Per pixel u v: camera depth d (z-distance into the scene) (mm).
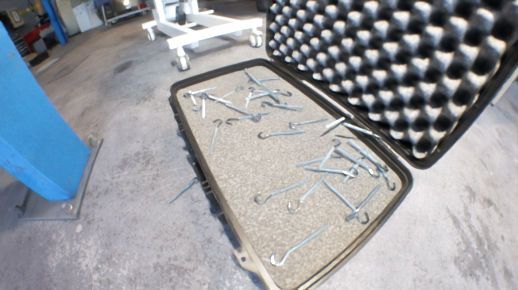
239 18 1562
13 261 199
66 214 316
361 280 250
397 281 233
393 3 169
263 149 302
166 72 792
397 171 254
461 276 191
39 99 258
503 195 280
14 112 187
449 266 217
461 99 146
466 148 437
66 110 656
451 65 142
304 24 340
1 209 286
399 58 210
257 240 207
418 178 381
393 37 204
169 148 474
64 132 345
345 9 245
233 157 292
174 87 424
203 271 279
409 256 260
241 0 2843
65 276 226
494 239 210
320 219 220
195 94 418
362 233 197
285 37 424
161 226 334
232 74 477
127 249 295
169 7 1067
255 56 864
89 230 310
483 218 259
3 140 161
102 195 374
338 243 197
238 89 416
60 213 315
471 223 264
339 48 297
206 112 370
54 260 242
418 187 364
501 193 287
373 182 251
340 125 337
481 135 481
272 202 240
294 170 273
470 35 104
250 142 313
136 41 1307
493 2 62
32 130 237
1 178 371
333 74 341
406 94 214
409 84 212
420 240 277
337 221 216
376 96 271
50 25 3113
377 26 205
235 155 295
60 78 1015
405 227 303
